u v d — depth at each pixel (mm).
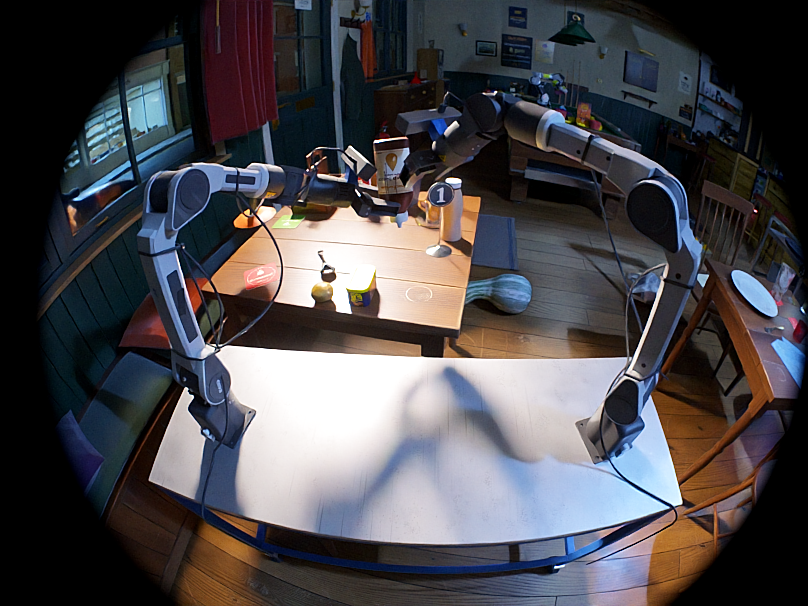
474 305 1909
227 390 479
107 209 888
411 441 539
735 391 1348
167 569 691
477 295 1822
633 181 308
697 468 852
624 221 2846
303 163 2247
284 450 514
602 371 639
